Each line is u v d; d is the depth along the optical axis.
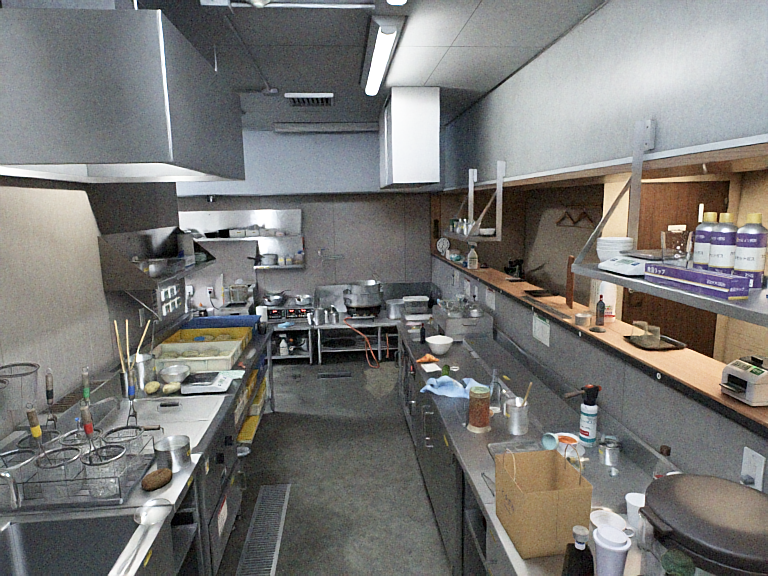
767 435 1.338
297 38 2.462
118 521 1.685
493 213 6.288
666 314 4.677
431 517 2.899
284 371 5.531
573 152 2.421
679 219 4.531
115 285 2.806
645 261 1.532
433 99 3.541
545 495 1.407
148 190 3.510
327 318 5.747
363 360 5.867
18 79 1.479
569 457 2.004
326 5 2.035
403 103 3.528
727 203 4.531
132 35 1.486
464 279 4.682
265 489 3.232
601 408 2.237
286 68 2.991
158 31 1.491
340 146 5.254
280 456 3.645
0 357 1.949
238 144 2.575
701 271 1.271
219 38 2.440
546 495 1.407
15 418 2.025
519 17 2.243
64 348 2.395
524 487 1.647
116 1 1.840
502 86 3.426
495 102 3.589
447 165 5.257
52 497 1.740
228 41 2.486
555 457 1.646
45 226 2.275
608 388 2.171
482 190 4.265
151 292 3.497
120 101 1.514
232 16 2.163
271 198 6.075
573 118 2.409
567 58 2.450
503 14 2.204
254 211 6.081
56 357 2.326
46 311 2.260
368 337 6.320
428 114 3.556
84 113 1.510
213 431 2.303
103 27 1.476
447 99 3.971
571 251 5.102
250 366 3.237
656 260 1.536
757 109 1.351
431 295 4.912
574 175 2.394
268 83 3.343
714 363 1.838
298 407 4.530
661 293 1.356
